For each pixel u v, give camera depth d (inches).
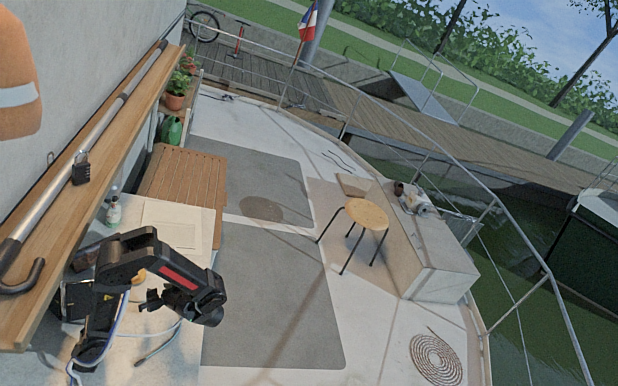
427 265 96.44
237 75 206.01
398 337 90.59
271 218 110.31
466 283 104.18
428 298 105.35
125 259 26.02
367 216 98.78
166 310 41.25
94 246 41.63
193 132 134.45
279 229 107.53
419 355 88.36
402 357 85.84
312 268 99.21
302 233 110.22
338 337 83.49
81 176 34.45
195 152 93.77
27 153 29.99
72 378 31.83
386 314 95.65
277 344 75.91
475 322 107.11
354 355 81.11
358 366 79.12
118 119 46.81
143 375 34.73
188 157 90.89
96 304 28.22
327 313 88.15
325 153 164.59
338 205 131.77
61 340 34.38
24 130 19.74
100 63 43.66
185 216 54.93
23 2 24.39
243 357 70.65
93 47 39.99
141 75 58.13
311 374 73.28
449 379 85.74
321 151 164.69
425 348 91.00
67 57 33.68
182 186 80.51
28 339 22.48
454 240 114.05
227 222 101.13
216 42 243.75
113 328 27.54
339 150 173.66
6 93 17.87
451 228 123.93
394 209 115.45
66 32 32.22
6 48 17.17
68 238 29.52
